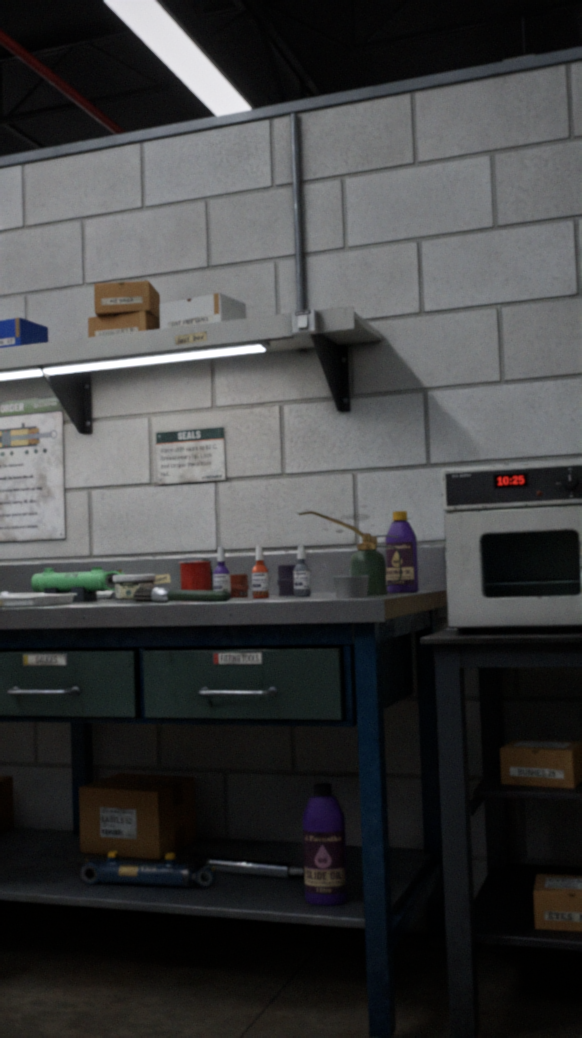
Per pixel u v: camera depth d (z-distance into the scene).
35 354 2.775
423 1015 2.175
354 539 2.755
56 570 2.989
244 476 2.865
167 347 2.649
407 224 2.741
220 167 2.922
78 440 3.037
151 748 2.924
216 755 2.859
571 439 2.584
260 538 2.841
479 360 2.665
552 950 2.514
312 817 2.215
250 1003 2.267
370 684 2.059
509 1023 2.123
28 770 3.049
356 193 2.790
